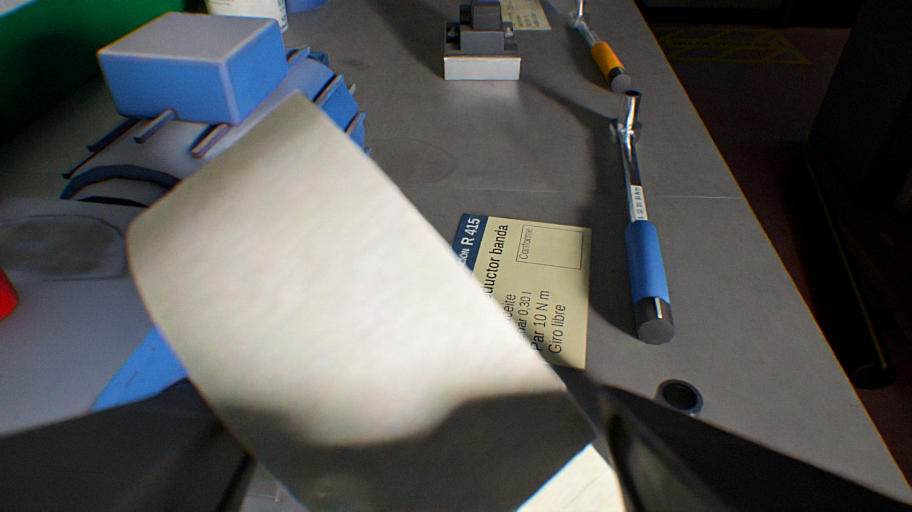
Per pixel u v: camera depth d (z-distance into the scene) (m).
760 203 2.128
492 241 0.464
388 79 0.712
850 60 2.212
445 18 0.894
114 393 0.191
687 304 0.411
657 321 0.366
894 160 2.051
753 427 0.334
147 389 0.239
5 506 0.050
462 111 0.646
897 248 1.930
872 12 2.093
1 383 0.188
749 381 0.359
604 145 0.589
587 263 0.444
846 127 2.220
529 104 0.661
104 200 0.272
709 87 2.926
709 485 0.065
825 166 2.336
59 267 0.231
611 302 0.412
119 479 0.056
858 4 3.949
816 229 1.871
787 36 3.520
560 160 0.565
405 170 0.548
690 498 0.066
